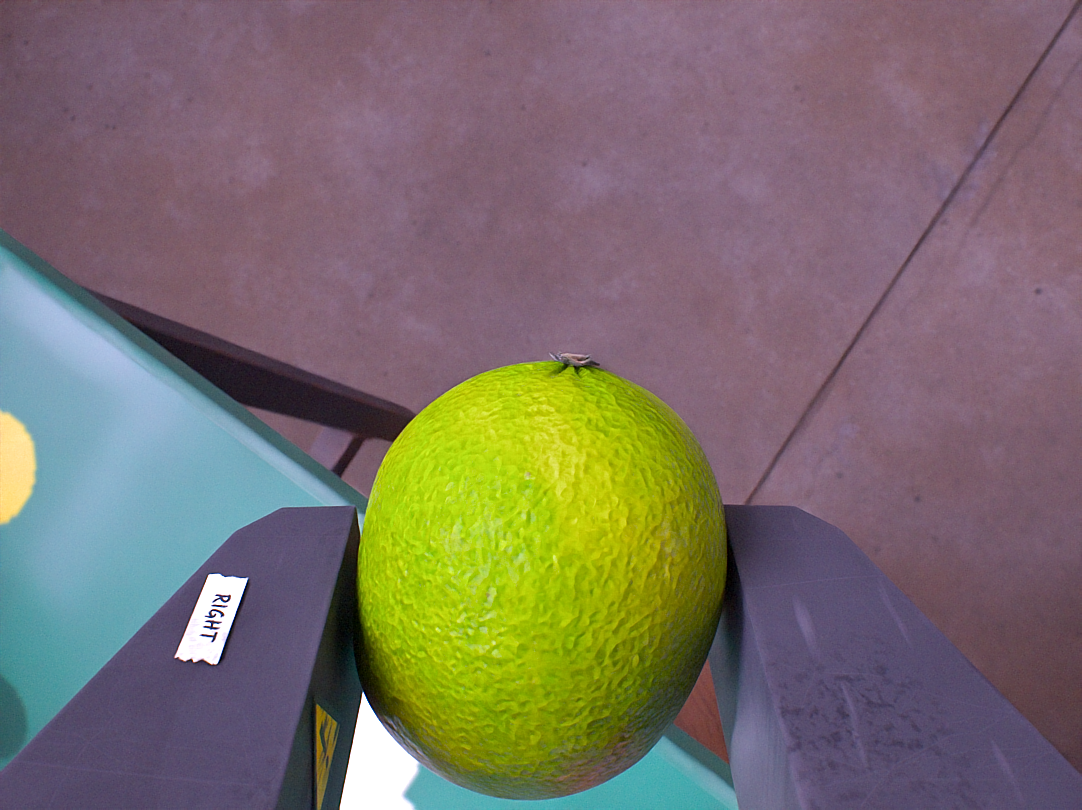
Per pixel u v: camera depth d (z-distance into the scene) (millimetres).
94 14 1195
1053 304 919
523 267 1034
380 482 112
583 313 1013
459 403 110
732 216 995
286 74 1127
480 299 1039
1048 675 876
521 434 102
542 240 1034
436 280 1052
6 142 1195
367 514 113
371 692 111
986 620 893
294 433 1061
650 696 103
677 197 1010
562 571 96
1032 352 917
